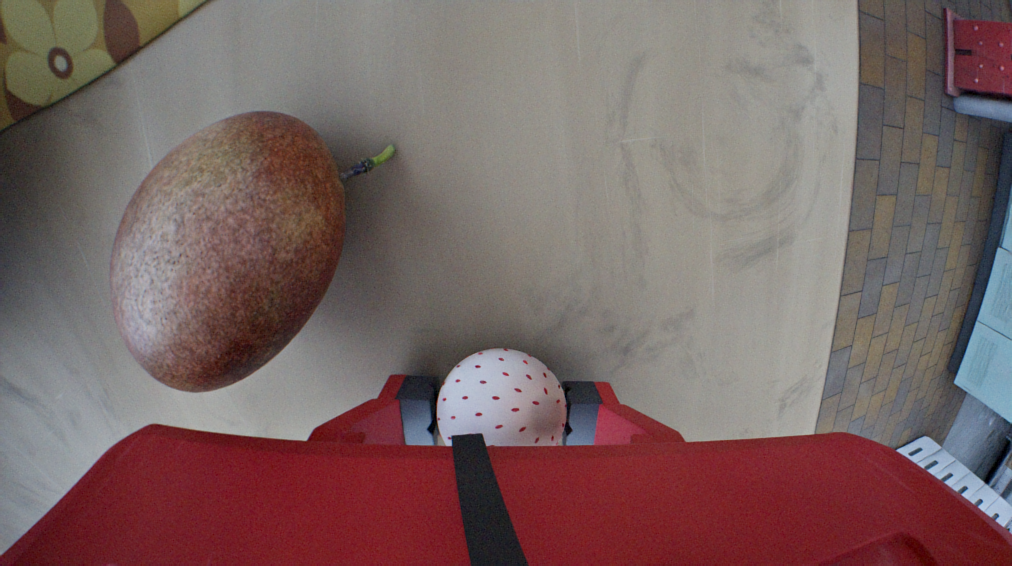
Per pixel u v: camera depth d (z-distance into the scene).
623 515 0.057
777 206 0.124
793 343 0.164
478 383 0.083
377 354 0.090
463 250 0.089
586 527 0.053
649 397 0.144
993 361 1.758
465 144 0.075
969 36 0.817
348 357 0.086
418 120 0.066
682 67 0.086
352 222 0.070
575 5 0.066
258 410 0.074
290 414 0.081
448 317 0.096
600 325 0.120
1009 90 0.812
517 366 0.089
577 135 0.086
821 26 0.091
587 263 0.107
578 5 0.066
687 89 0.090
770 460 0.082
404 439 0.085
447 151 0.074
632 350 0.130
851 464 0.088
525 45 0.067
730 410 0.168
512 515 0.050
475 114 0.072
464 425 0.081
